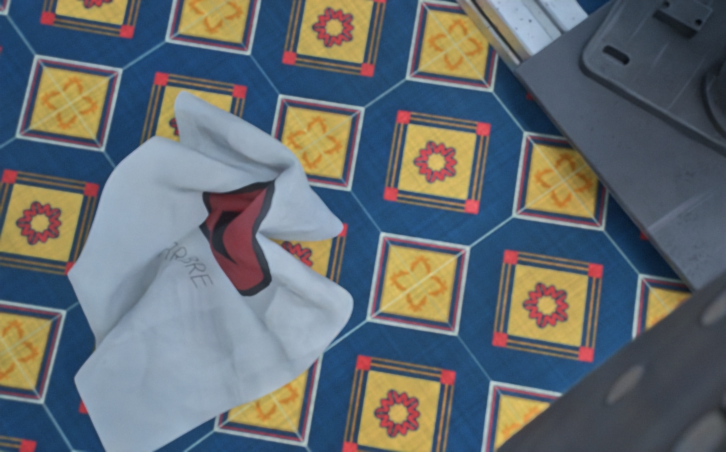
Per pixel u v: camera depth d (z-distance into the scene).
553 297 0.477
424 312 0.477
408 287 0.479
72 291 0.483
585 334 0.472
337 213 0.488
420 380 0.470
